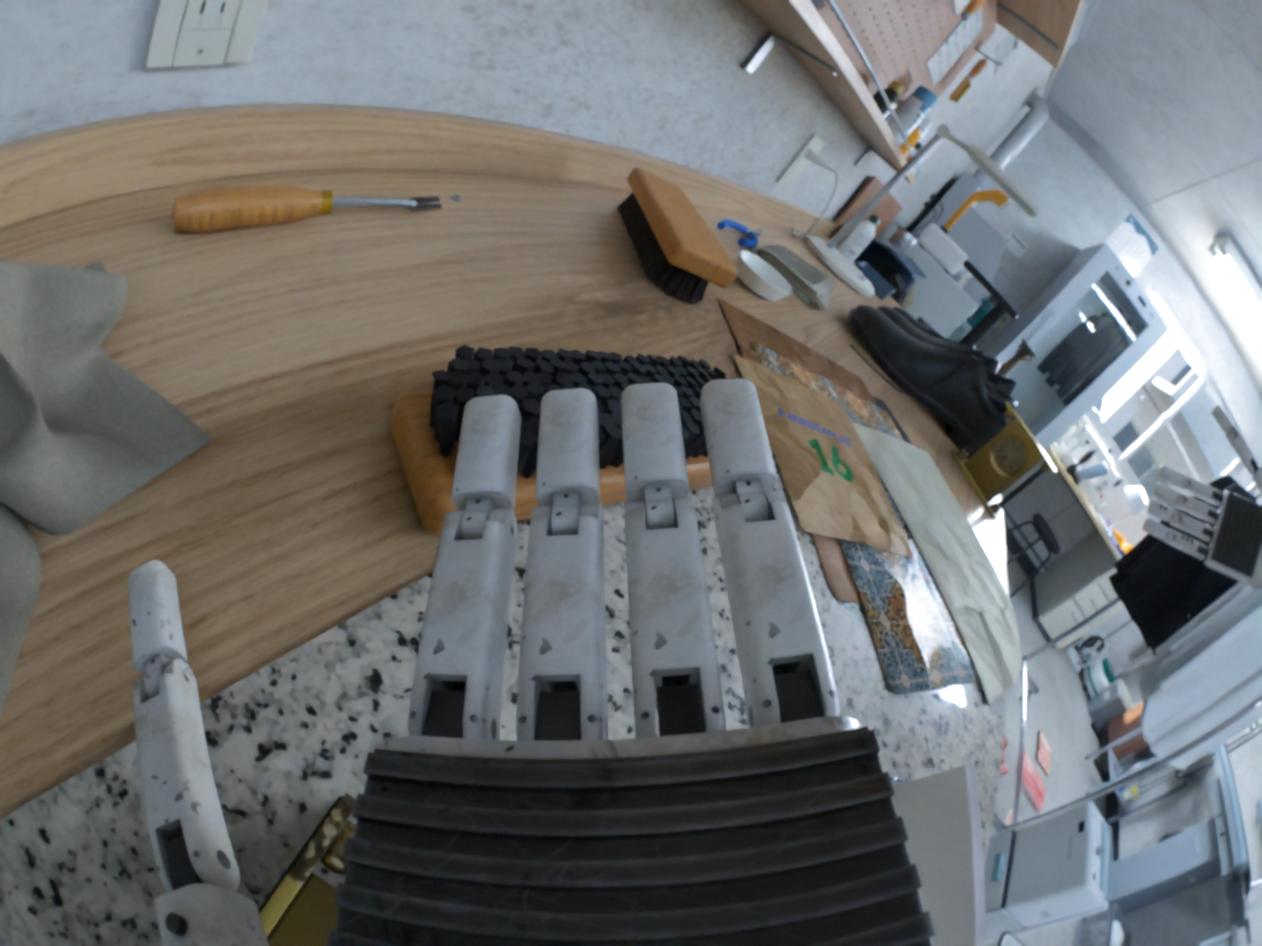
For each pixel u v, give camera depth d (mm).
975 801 148
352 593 147
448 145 342
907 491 423
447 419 156
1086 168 2114
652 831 54
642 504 112
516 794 60
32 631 70
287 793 98
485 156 379
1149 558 1342
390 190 303
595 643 89
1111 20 824
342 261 236
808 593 94
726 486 118
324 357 195
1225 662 760
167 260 168
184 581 114
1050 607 2694
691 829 54
